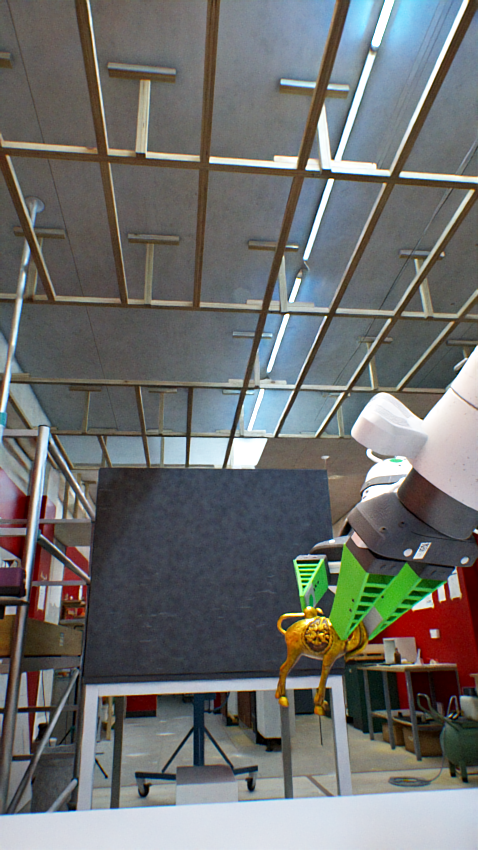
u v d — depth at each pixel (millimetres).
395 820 936
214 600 2212
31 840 891
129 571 2219
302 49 2043
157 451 5480
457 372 351
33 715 4778
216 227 2883
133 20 1933
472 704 4512
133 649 2107
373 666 6210
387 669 5796
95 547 2239
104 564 2215
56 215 2773
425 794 1095
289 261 3151
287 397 4836
